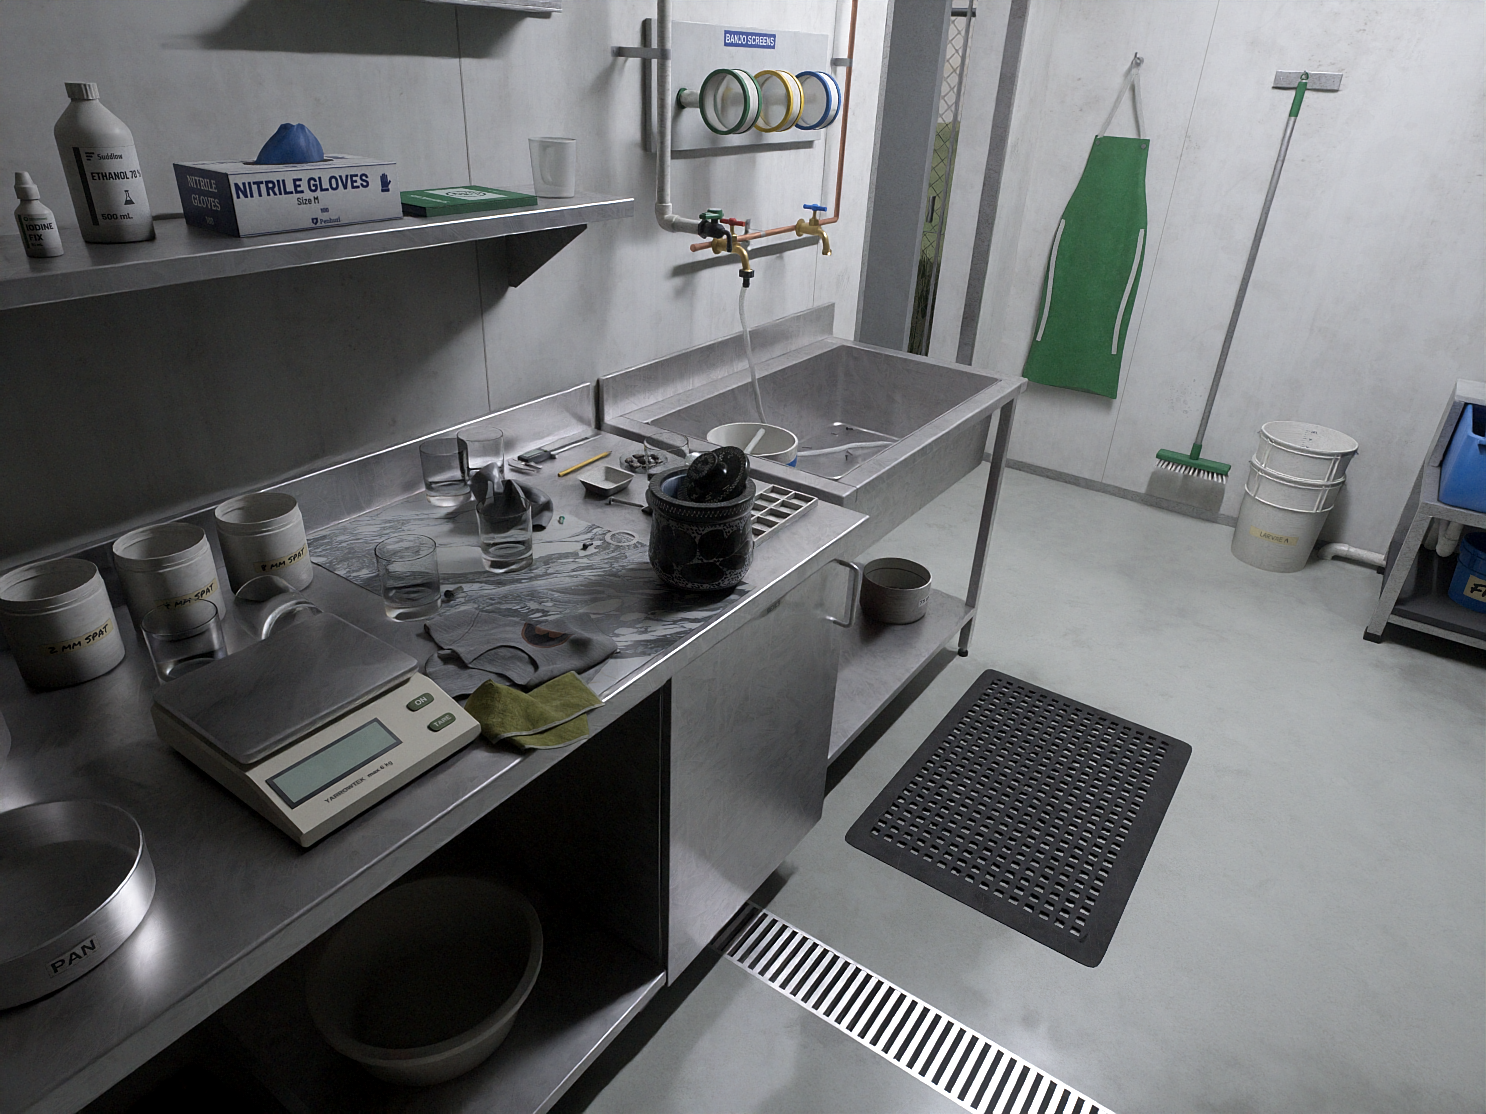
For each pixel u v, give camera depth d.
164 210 1.243
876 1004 1.823
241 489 1.448
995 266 3.780
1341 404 3.461
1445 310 3.187
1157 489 3.955
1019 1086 1.766
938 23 3.409
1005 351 4.113
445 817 1.007
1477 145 2.989
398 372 1.617
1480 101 2.948
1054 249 3.789
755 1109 1.630
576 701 1.168
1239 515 3.587
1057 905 2.047
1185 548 3.646
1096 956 1.939
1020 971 1.904
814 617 1.715
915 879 2.106
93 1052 0.754
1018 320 4.031
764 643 1.579
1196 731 2.629
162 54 1.187
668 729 1.413
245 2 1.247
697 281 2.222
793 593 1.612
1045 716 2.644
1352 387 3.422
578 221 1.528
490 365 1.781
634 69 1.853
